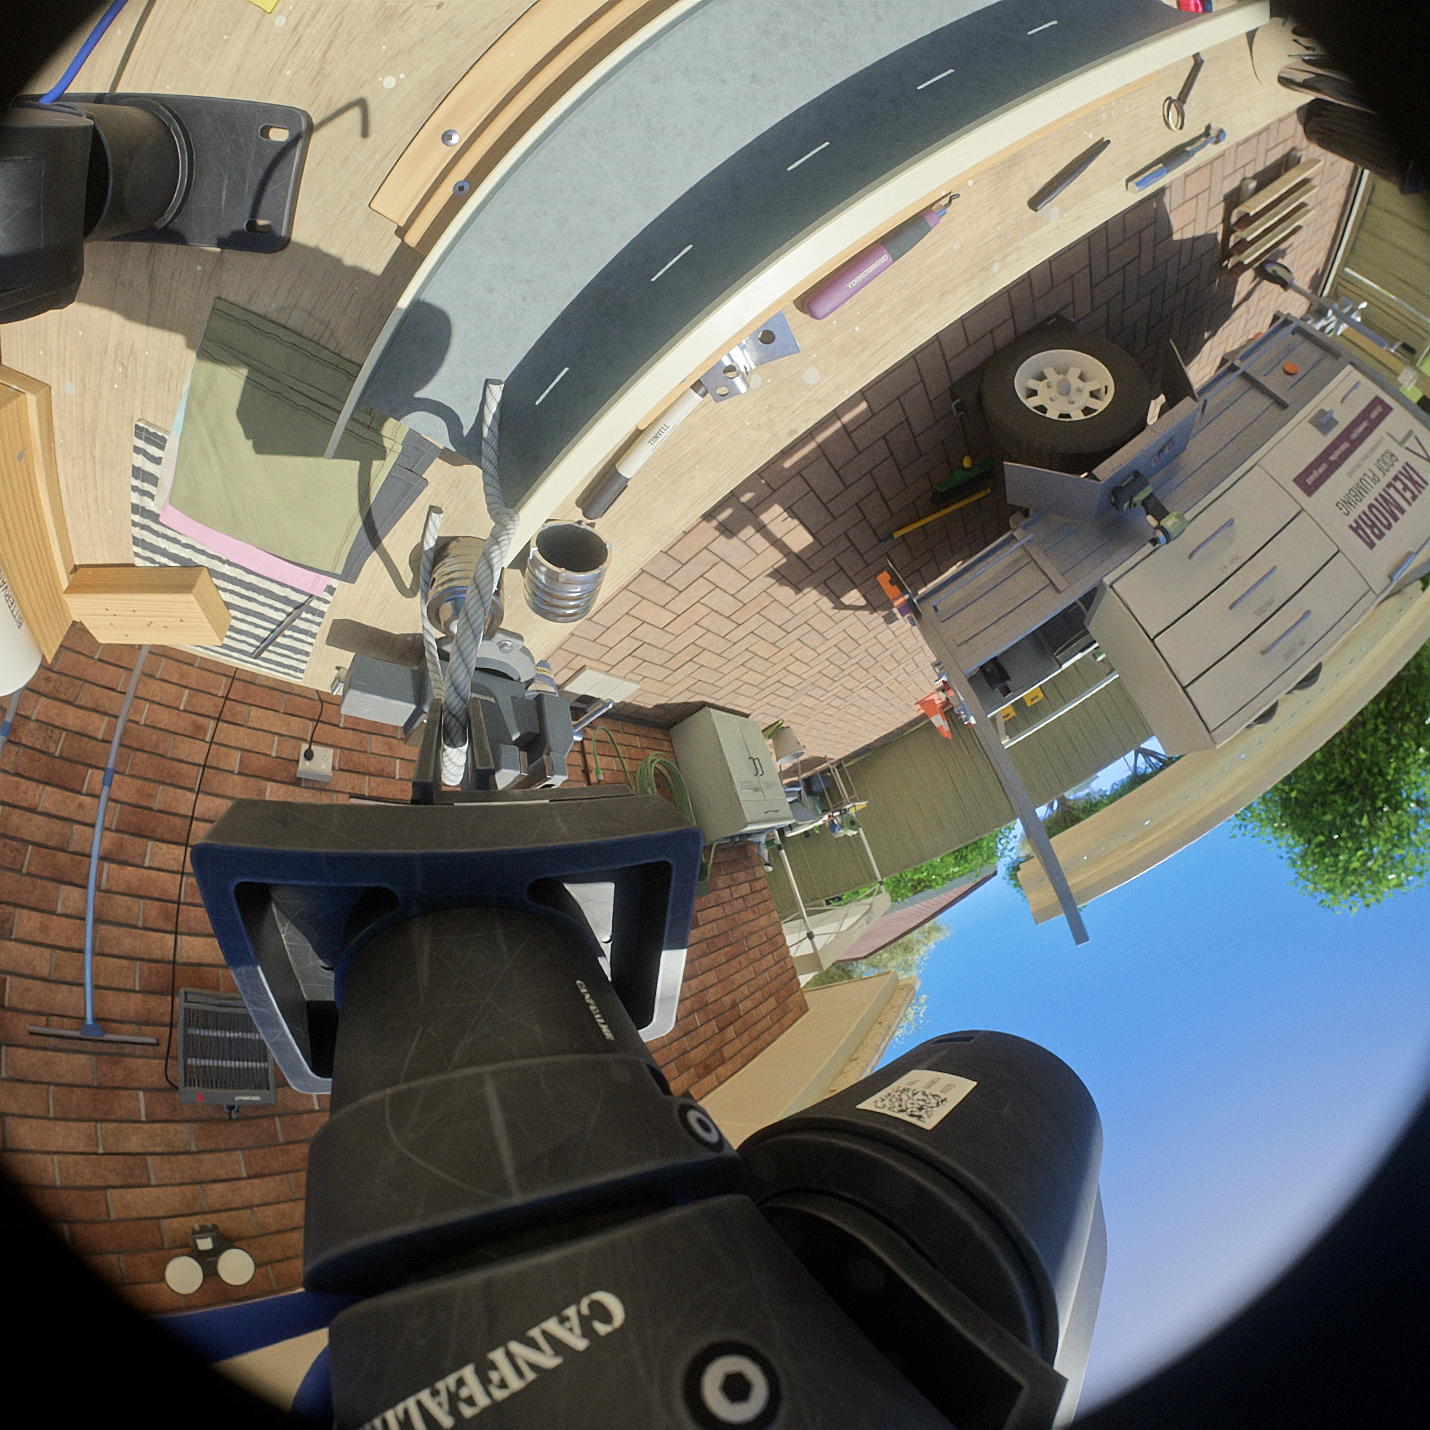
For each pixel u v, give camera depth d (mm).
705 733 2705
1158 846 702
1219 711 623
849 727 4375
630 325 198
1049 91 56
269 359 148
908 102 104
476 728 123
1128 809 1189
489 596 145
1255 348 550
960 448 1502
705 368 185
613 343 204
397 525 284
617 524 355
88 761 492
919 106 104
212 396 139
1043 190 152
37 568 106
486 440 221
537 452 237
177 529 177
